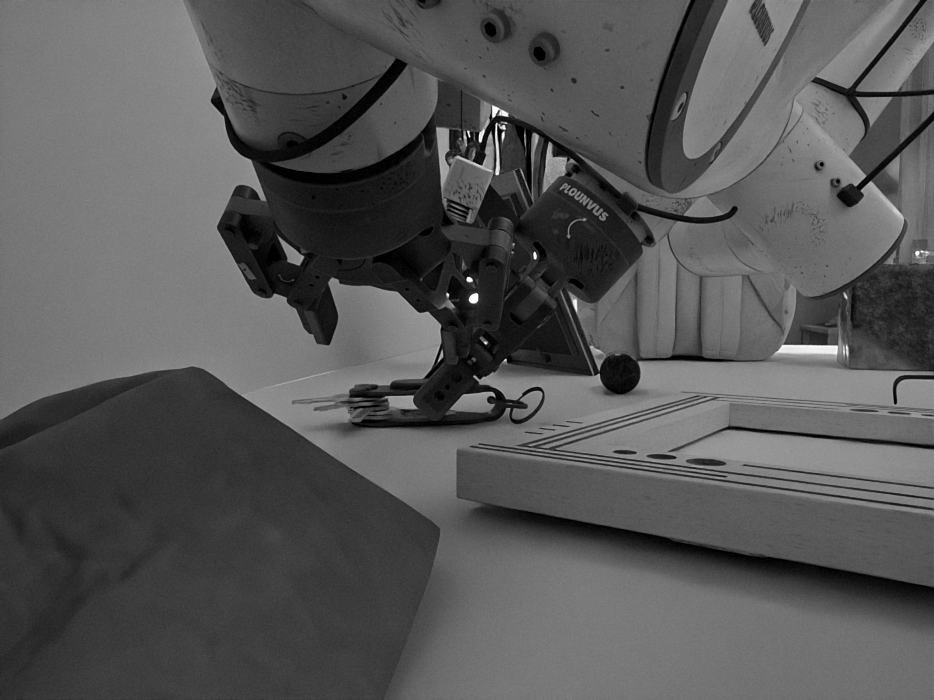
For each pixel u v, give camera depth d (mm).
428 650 177
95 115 471
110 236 486
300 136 254
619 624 190
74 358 456
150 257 527
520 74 160
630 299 996
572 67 150
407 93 257
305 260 388
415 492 321
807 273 498
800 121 469
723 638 183
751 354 980
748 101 190
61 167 444
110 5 484
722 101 169
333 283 855
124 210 500
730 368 884
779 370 859
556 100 159
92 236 470
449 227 345
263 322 692
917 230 2459
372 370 867
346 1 180
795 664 170
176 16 554
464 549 248
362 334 950
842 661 171
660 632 186
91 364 471
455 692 158
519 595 209
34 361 425
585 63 147
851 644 179
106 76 481
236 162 641
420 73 259
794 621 192
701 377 784
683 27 134
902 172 2456
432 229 331
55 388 441
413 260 349
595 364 801
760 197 478
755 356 979
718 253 574
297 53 226
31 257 422
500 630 187
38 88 426
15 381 412
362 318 949
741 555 241
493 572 227
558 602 204
